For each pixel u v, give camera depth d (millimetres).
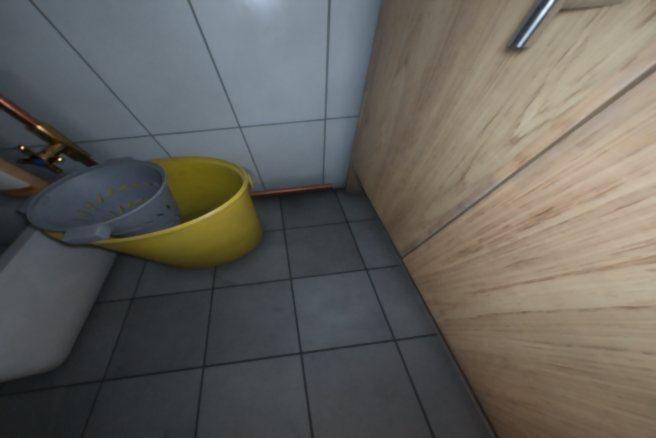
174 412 367
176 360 418
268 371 400
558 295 151
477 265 218
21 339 364
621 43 103
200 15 295
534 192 153
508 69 154
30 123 365
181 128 449
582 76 118
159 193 346
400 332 433
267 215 663
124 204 462
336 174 657
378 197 437
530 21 104
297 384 385
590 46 113
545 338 166
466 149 203
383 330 437
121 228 347
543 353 170
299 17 310
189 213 620
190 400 377
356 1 301
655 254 106
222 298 496
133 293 513
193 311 479
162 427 355
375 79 352
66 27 290
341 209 666
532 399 187
